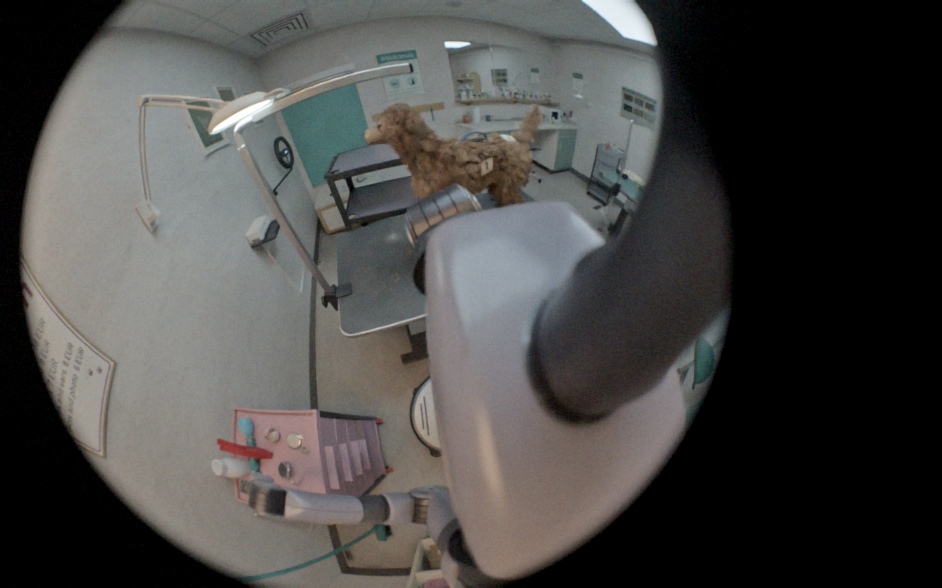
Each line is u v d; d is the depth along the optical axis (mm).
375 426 950
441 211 242
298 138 2212
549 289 90
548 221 125
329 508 145
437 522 98
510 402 60
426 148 541
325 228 2555
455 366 84
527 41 1397
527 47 1475
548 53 1456
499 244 124
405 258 892
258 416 509
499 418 57
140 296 345
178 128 560
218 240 842
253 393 709
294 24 980
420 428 784
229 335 733
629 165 1182
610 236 1298
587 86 1250
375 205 1609
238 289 910
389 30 1460
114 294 239
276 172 1767
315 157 2428
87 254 150
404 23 1397
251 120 366
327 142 2328
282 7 636
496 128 1950
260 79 1572
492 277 108
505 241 124
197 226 705
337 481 345
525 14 778
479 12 1054
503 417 56
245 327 865
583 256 52
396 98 2089
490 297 100
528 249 114
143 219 396
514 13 846
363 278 868
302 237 2077
